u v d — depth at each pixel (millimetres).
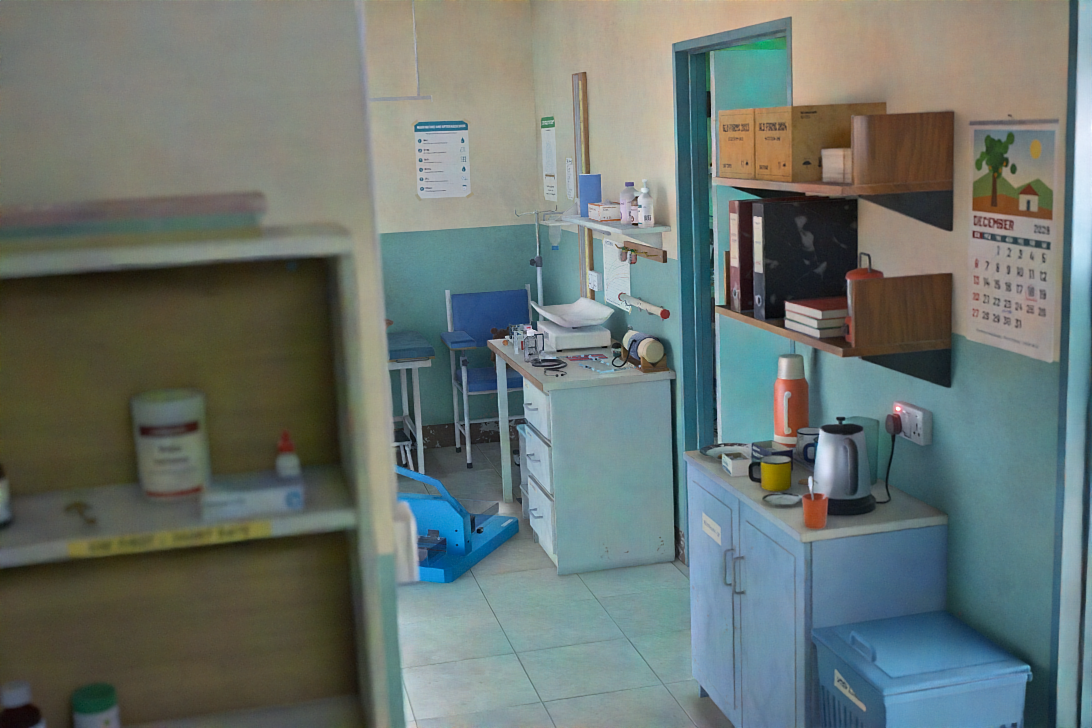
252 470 1561
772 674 3310
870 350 3001
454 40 6957
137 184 1481
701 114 4847
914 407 3224
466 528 5234
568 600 4861
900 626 3004
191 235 1303
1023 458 2800
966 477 3038
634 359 5328
